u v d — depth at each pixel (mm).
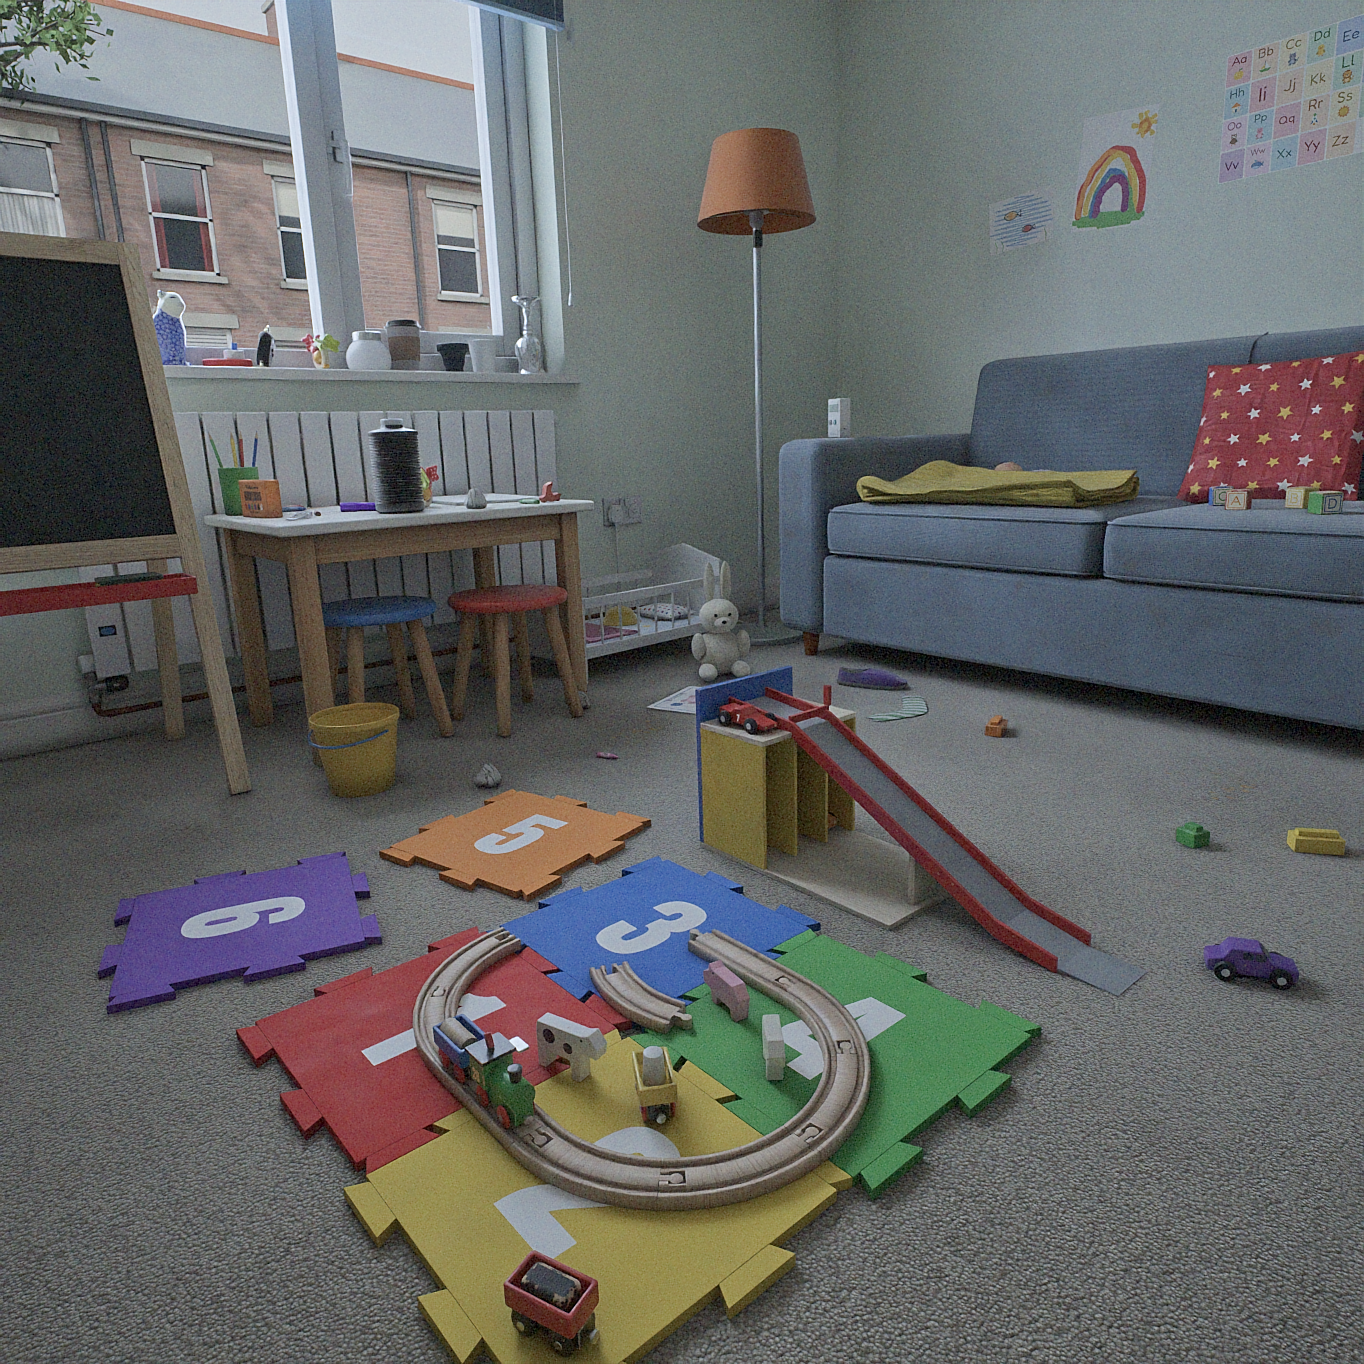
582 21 2613
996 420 2828
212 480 2113
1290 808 1527
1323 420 2112
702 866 1388
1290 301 2386
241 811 1659
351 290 2451
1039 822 1505
